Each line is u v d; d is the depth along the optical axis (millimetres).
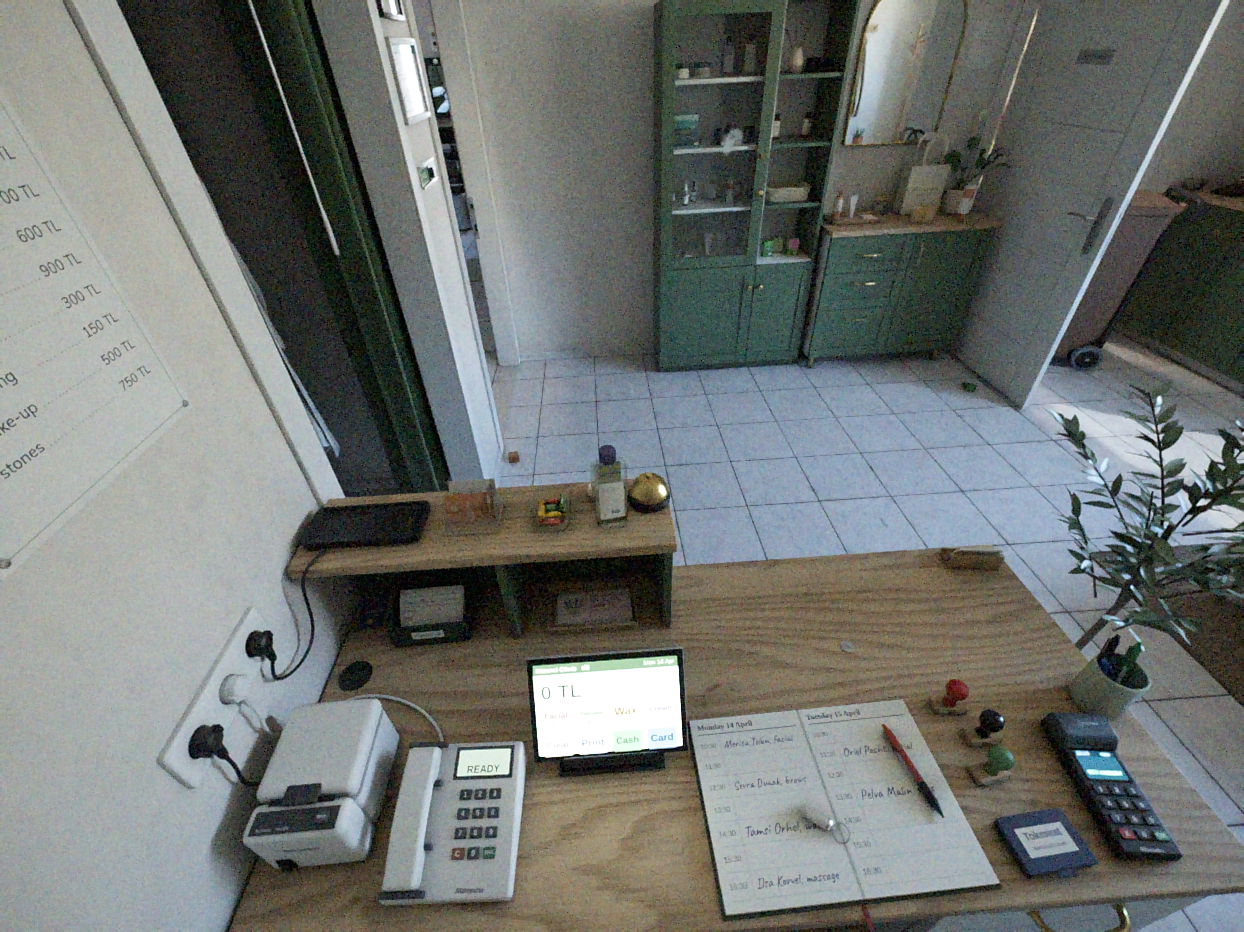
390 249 1762
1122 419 2835
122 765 587
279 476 903
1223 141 3091
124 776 589
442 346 1977
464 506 949
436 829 768
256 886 754
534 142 2908
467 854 746
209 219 760
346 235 1680
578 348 3652
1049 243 2689
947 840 754
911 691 939
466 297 2295
